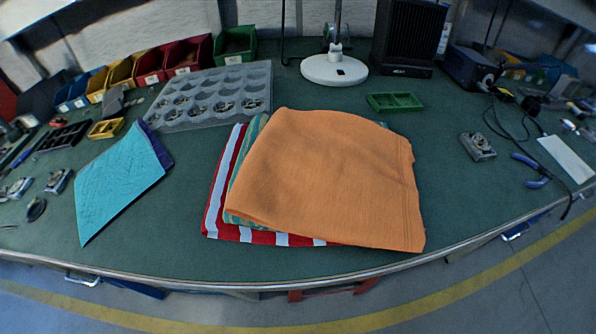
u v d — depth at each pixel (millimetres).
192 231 225
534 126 362
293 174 241
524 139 325
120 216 231
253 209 203
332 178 234
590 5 317
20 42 383
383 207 215
